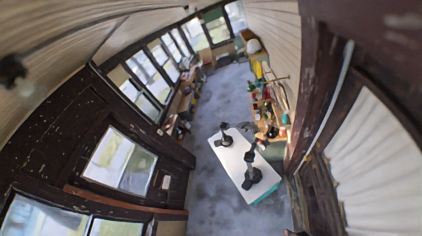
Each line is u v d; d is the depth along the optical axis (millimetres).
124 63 2061
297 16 484
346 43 322
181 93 3974
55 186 530
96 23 417
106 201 883
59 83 681
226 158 1579
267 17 953
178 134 3396
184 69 4463
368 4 118
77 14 260
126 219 1006
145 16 985
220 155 1644
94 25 410
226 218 1720
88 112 941
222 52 5414
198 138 3150
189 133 3370
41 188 430
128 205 1081
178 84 3789
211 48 5277
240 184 1289
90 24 388
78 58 653
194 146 3027
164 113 2931
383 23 106
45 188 456
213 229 1661
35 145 470
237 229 1546
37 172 442
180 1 1171
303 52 520
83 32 411
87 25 374
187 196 2221
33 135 466
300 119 808
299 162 1298
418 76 78
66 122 732
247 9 1714
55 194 509
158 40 3217
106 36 739
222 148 1705
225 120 3187
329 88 500
